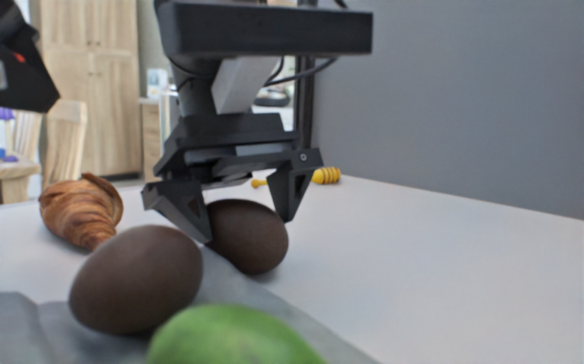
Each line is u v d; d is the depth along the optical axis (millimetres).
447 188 660
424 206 580
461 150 638
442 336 260
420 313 287
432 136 666
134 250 218
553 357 240
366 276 342
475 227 491
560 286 337
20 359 185
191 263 234
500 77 586
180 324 152
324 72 795
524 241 448
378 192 656
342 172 796
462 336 261
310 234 440
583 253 416
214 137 295
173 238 234
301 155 330
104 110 4202
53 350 210
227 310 157
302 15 231
